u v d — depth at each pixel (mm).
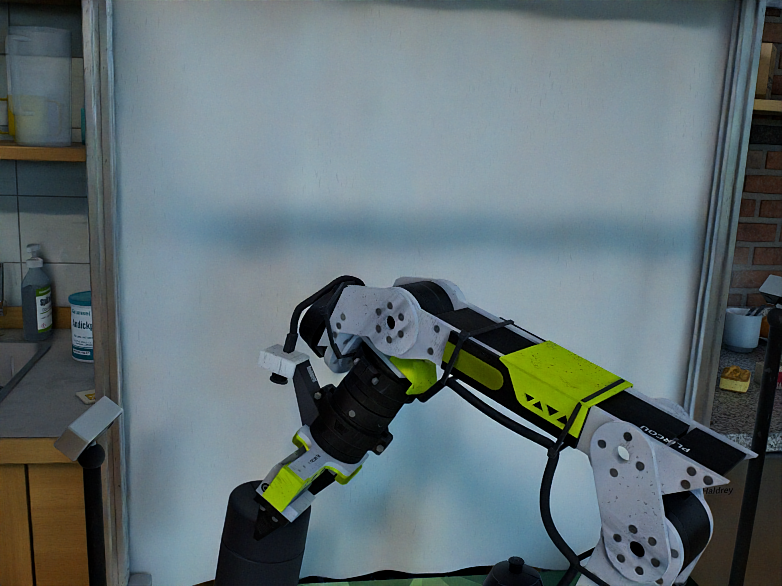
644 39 1042
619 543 509
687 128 1084
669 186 1103
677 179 1100
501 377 555
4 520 1213
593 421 514
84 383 1408
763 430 951
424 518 1151
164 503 1074
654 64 1056
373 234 1045
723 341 1834
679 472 479
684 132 1085
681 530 494
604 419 509
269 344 1056
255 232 1028
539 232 1091
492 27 1010
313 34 976
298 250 1029
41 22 1619
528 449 1165
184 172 985
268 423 1080
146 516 1078
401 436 1129
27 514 1217
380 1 981
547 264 1104
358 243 1043
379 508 1146
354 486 1119
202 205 1002
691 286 1138
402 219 1056
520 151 1059
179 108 968
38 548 1232
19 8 1606
